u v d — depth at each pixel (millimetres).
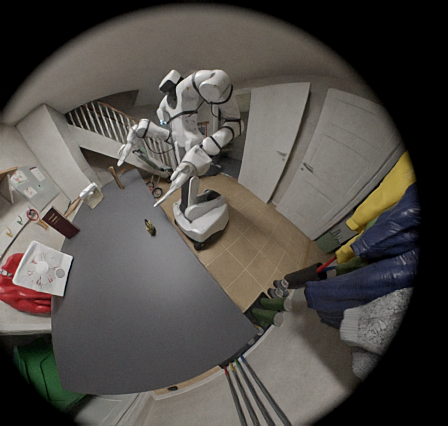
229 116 240
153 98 793
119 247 258
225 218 1042
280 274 796
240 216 1365
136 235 282
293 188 929
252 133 963
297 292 540
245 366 224
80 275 184
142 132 334
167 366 70
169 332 126
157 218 319
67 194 602
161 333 123
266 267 883
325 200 535
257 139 966
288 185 1069
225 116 250
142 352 86
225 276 898
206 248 1107
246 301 710
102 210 413
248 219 1322
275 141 735
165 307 162
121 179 707
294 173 865
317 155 374
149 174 2612
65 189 543
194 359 85
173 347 103
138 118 1169
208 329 129
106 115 645
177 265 222
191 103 210
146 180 2492
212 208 949
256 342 406
